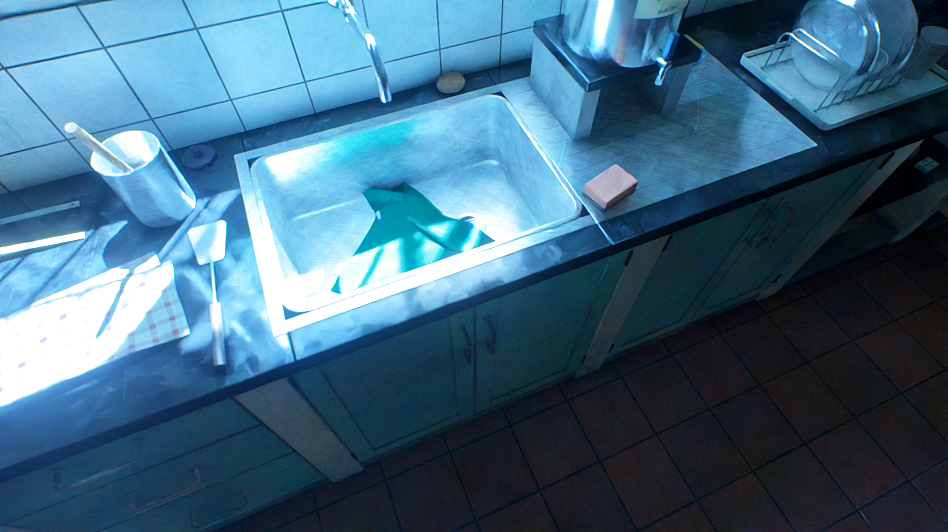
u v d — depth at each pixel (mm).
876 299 1787
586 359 1489
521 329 1133
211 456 982
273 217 1013
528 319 1105
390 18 1002
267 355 775
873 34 975
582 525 1376
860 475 1451
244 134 1061
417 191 1215
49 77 844
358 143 1084
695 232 1103
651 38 894
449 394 1274
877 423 1537
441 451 1486
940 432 1522
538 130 1068
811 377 1620
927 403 1573
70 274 859
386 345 932
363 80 1085
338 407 1049
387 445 1376
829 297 1791
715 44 1255
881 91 1144
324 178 1121
